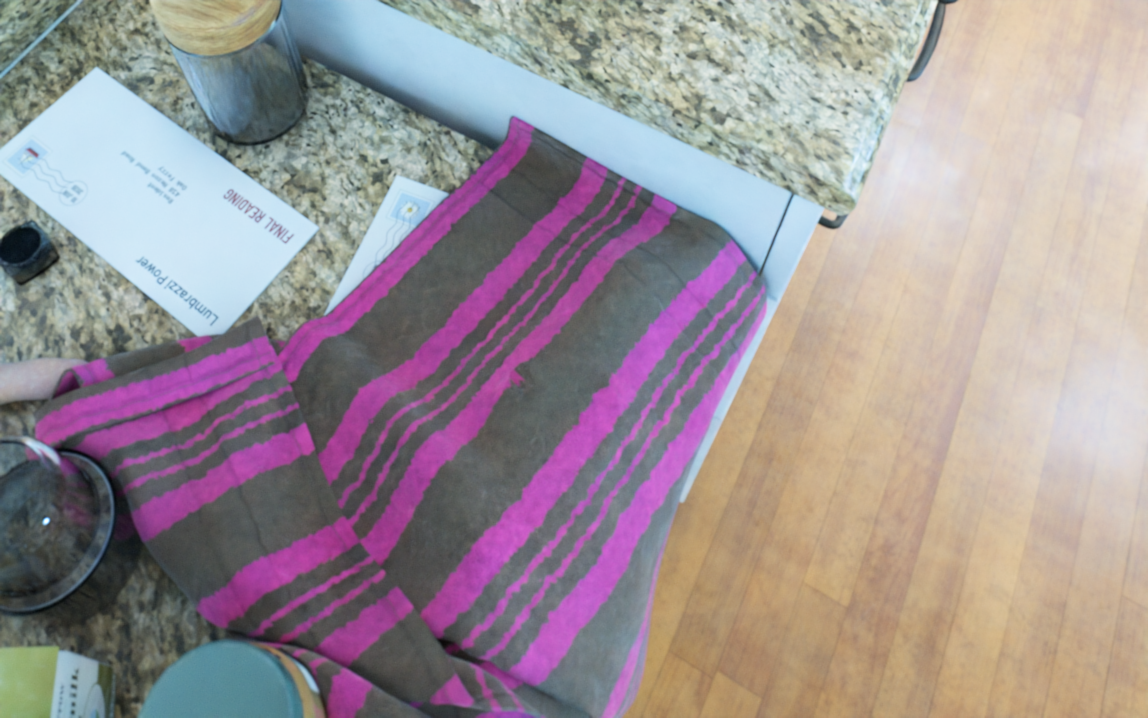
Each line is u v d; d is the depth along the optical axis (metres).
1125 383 1.403
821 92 0.617
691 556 1.278
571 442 0.606
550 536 0.579
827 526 1.297
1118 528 1.292
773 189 0.640
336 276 0.710
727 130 0.602
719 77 0.625
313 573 0.575
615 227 0.718
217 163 0.765
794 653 1.213
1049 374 1.412
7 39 0.811
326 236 0.729
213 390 0.648
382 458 0.614
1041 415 1.378
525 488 0.593
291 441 0.629
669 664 1.207
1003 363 1.422
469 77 0.740
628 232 0.712
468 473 0.593
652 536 0.611
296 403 0.644
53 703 0.484
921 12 0.660
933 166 1.615
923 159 1.623
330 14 0.782
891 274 1.505
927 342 1.441
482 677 0.528
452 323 0.683
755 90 0.619
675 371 0.658
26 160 0.768
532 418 0.614
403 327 0.681
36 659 0.487
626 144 0.693
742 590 1.254
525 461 0.601
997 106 1.683
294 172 0.762
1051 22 1.789
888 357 1.429
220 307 0.695
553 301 0.680
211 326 0.687
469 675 0.528
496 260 0.710
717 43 0.641
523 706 0.514
